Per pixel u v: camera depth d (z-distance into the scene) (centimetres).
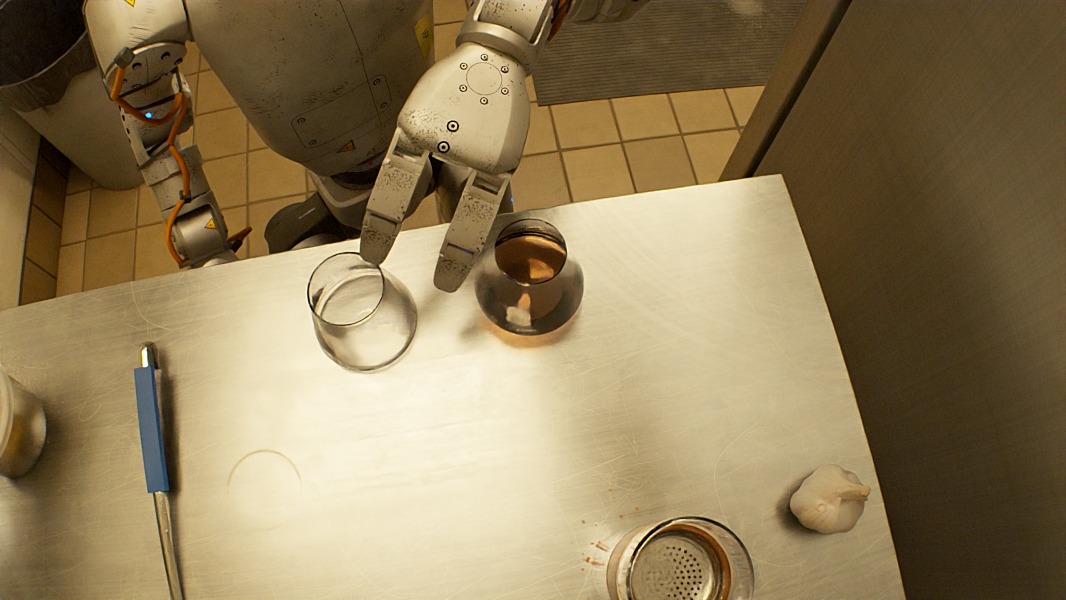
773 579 50.8
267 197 163.0
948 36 47.8
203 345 56.8
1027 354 45.6
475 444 54.3
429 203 162.6
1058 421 42.6
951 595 57.8
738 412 55.4
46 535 50.5
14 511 51.0
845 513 48.4
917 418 62.2
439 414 55.1
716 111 172.8
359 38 52.0
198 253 66.7
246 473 53.1
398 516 52.3
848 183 68.7
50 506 51.4
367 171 74.7
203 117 171.4
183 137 169.3
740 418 55.2
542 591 50.5
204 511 52.0
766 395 55.9
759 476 53.6
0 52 127.0
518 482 53.4
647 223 61.1
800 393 55.9
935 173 53.8
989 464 51.4
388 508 52.5
